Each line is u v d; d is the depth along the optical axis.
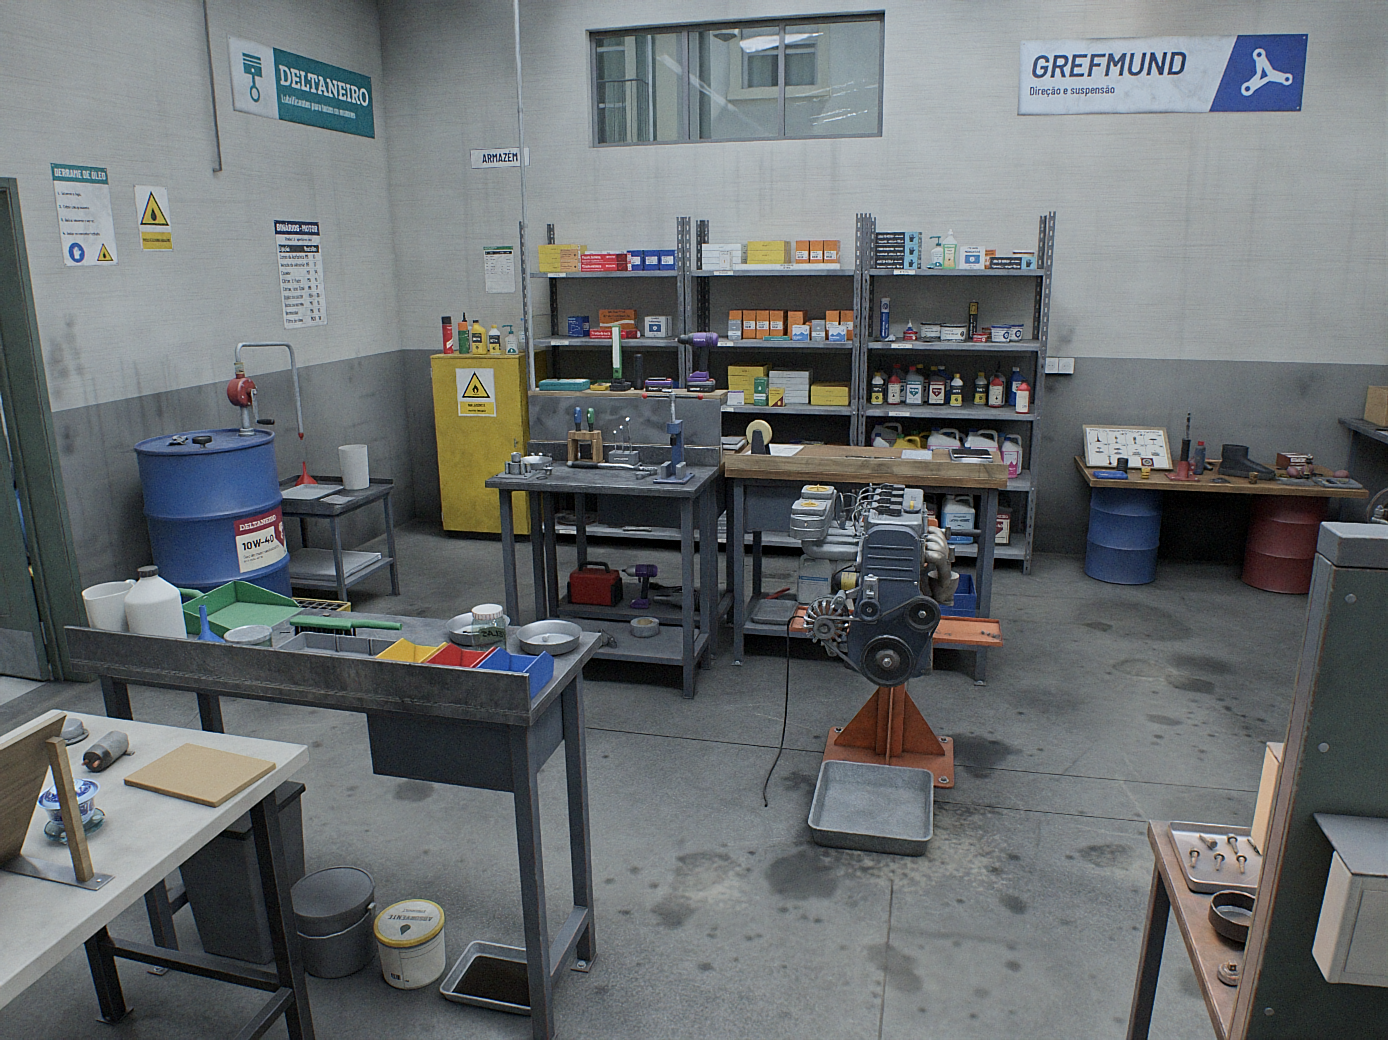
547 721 2.206
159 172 4.397
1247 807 3.109
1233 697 3.911
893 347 5.374
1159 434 5.440
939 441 5.575
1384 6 4.787
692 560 3.863
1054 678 4.135
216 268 4.813
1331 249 5.140
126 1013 2.261
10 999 1.308
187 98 4.531
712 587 4.342
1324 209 5.099
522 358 6.004
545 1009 2.160
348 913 2.367
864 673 2.714
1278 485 4.907
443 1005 2.318
